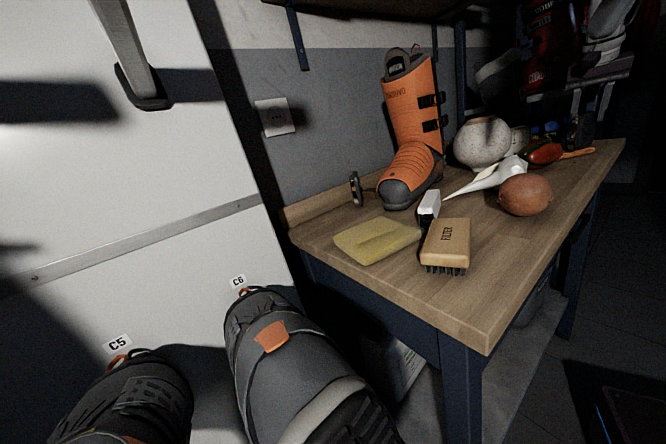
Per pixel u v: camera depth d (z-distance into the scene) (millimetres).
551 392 812
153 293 369
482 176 544
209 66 362
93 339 335
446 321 246
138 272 353
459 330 236
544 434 719
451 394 329
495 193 510
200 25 459
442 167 655
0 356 286
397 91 527
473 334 223
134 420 230
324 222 597
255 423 182
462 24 896
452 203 515
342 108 689
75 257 309
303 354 210
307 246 507
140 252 350
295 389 179
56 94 277
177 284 386
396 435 188
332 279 544
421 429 628
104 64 296
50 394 318
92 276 323
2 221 270
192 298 404
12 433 303
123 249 337
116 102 308
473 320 228
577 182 464
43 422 319
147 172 339
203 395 444
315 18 595
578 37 769
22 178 273
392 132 832
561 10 764
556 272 1146
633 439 508
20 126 266
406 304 293
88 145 300
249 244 447
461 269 287
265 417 172
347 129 713
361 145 757
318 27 604
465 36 921
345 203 714
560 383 830
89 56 288
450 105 1020
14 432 304
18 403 302
